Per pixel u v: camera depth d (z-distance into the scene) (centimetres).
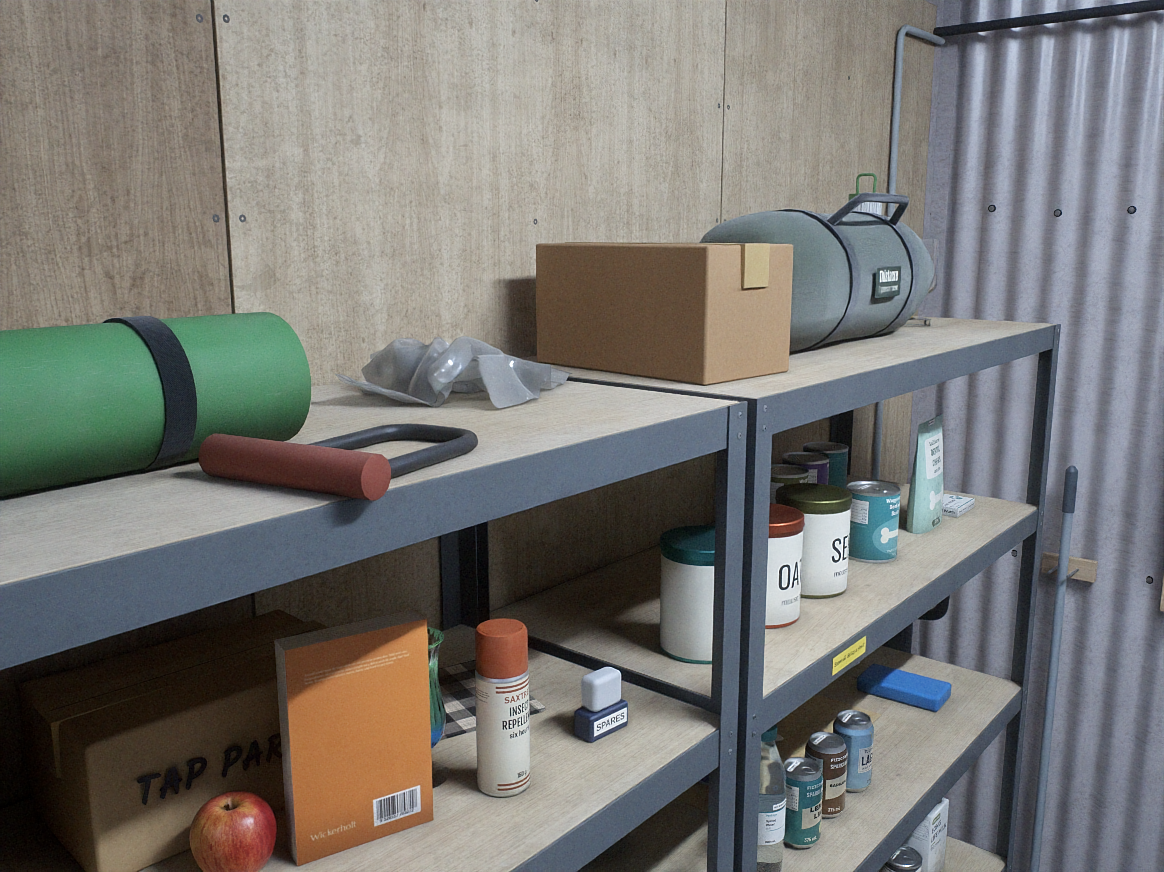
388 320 125.7
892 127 228.7
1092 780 250.8
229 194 107.2
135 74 98.1
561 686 121.5
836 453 196.0
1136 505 233.6
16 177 91.1
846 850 152.6
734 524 107.6
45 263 93.9
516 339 143.8
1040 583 251.5
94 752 82.0
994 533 182.5
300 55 111.7
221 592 61.4
